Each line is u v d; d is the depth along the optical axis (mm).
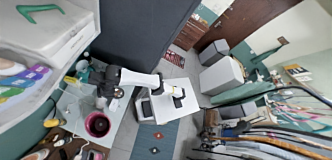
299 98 1631
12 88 189
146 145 1292
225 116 1983
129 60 654
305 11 1319
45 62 238
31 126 369
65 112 432
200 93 2130
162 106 747
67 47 257
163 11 331
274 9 1322
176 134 1535
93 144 536
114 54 635
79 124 469
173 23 365
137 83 420
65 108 464
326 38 1558
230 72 1511
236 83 1551
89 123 443
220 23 1892
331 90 1495
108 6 343
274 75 2036
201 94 2130
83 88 561
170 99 799
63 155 429
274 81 1959
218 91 1932
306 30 1484
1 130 183
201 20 1865
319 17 1364
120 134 1229
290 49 1754
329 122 1416
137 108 1342
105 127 520
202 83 2153
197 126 1755
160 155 1296
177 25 368
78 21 255
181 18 338
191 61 2462
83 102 530
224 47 1970
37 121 381
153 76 454
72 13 257
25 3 212
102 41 547
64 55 258
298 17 1369
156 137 1397
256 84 976
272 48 1832
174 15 335
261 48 1941
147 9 336
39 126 400
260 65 2370
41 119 394
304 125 1509
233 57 2416
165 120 709
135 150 1206
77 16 260
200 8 1764
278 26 1484
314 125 1463
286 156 567
